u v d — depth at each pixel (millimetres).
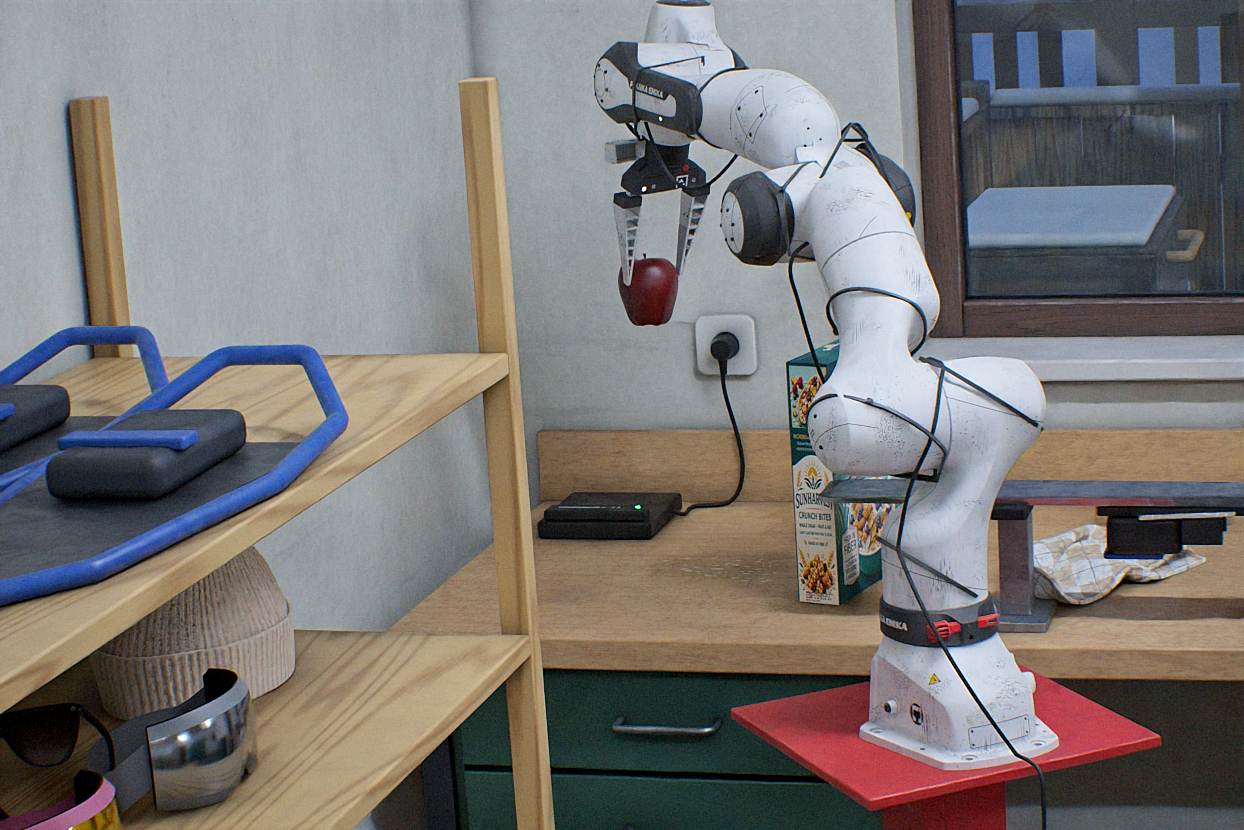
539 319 3939
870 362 2831
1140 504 3137
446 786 3443
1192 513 3124
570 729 3368
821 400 2821
